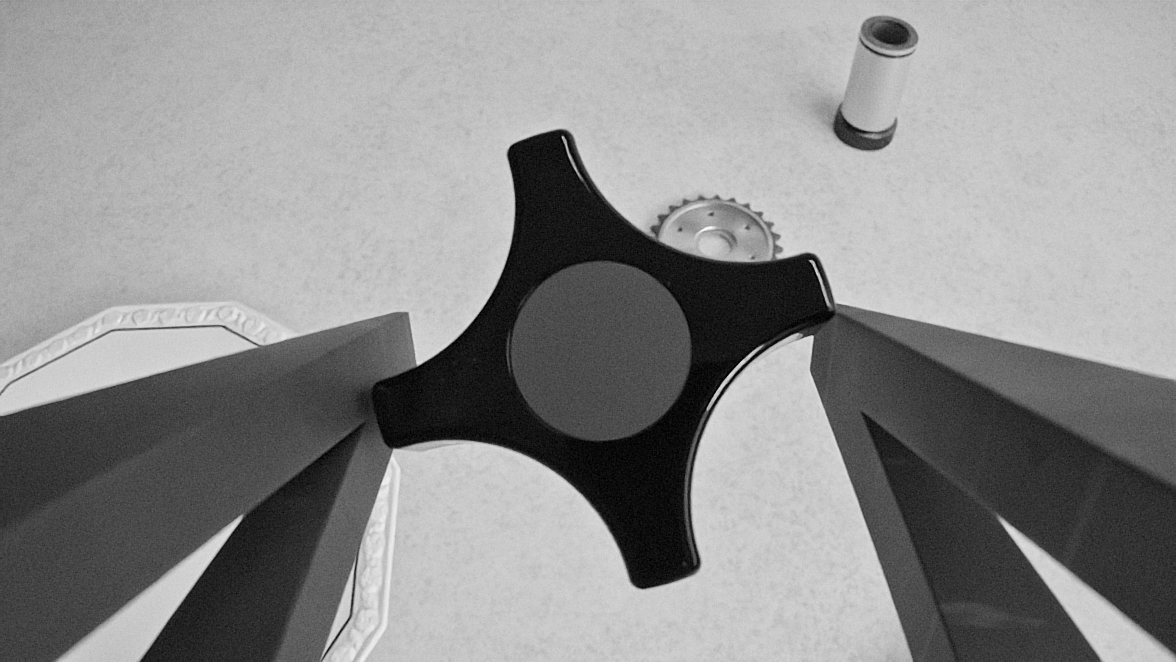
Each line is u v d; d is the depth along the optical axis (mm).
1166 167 499
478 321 93
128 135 540
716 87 541
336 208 496
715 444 408
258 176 513
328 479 91
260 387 73
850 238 472
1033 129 517
